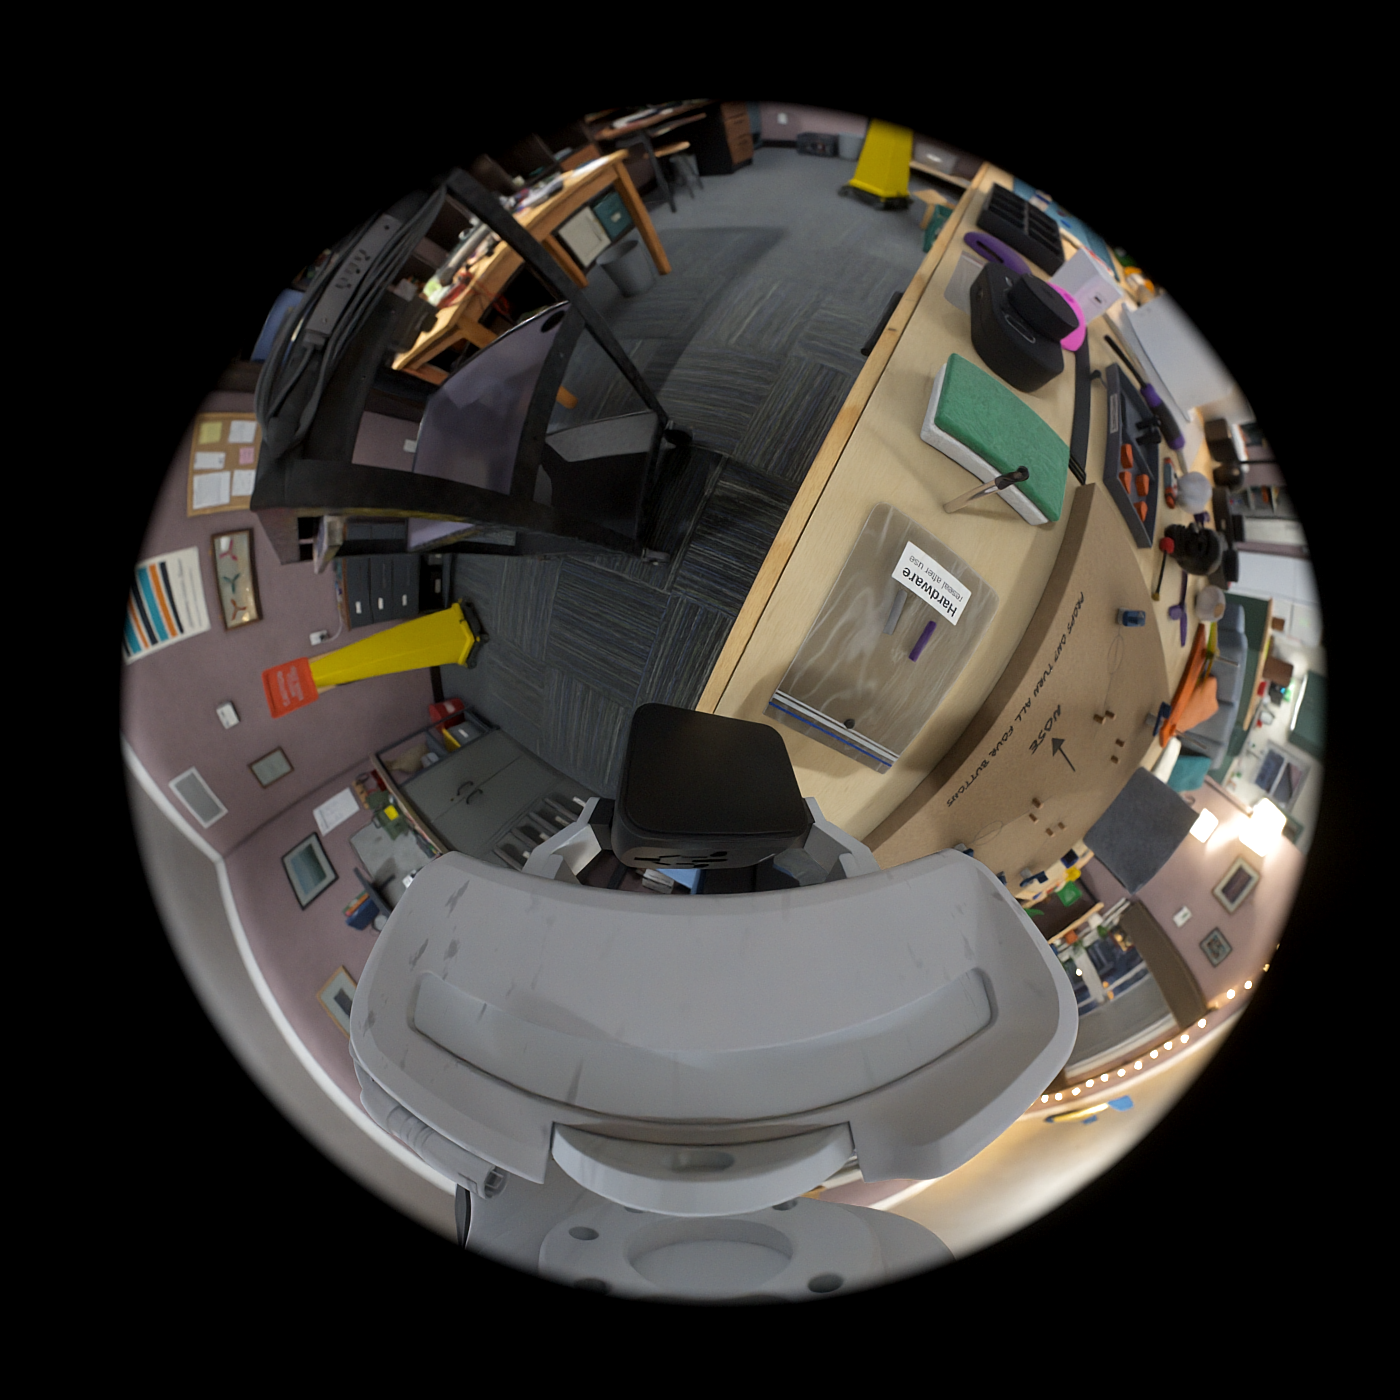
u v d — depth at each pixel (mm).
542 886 51
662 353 498
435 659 957
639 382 362
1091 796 96
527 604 1079
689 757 80
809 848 93
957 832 137
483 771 1162
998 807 123
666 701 1140
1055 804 110
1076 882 776
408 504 124
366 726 855
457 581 1105
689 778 74
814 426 596
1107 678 66
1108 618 54
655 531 862
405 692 1177
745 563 861
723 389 573
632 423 541
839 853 79
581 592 1009
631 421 538
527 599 1068
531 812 1128
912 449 75
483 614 1159
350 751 721
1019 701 95
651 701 1155
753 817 72
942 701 124
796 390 535
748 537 821
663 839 59
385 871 561
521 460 250
